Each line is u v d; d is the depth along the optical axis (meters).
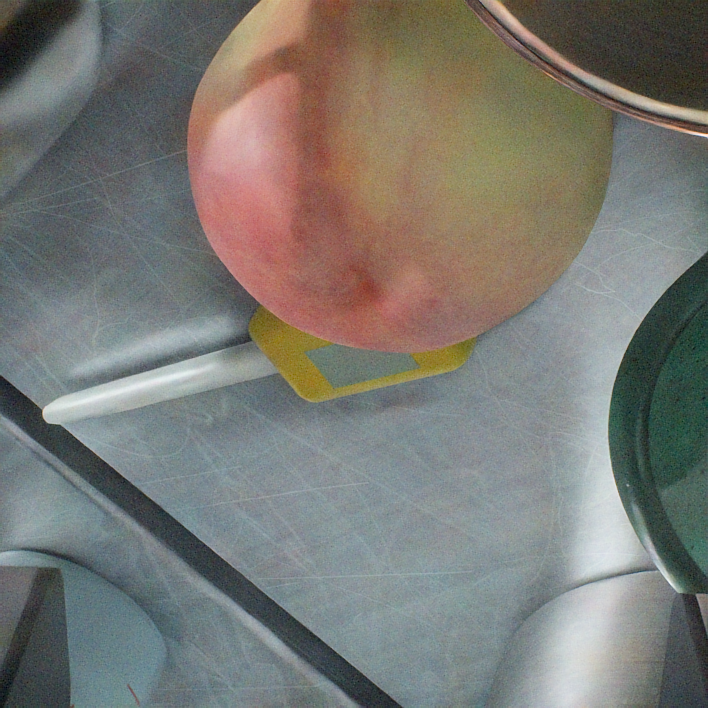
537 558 0.470
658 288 0.376
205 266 0.431
